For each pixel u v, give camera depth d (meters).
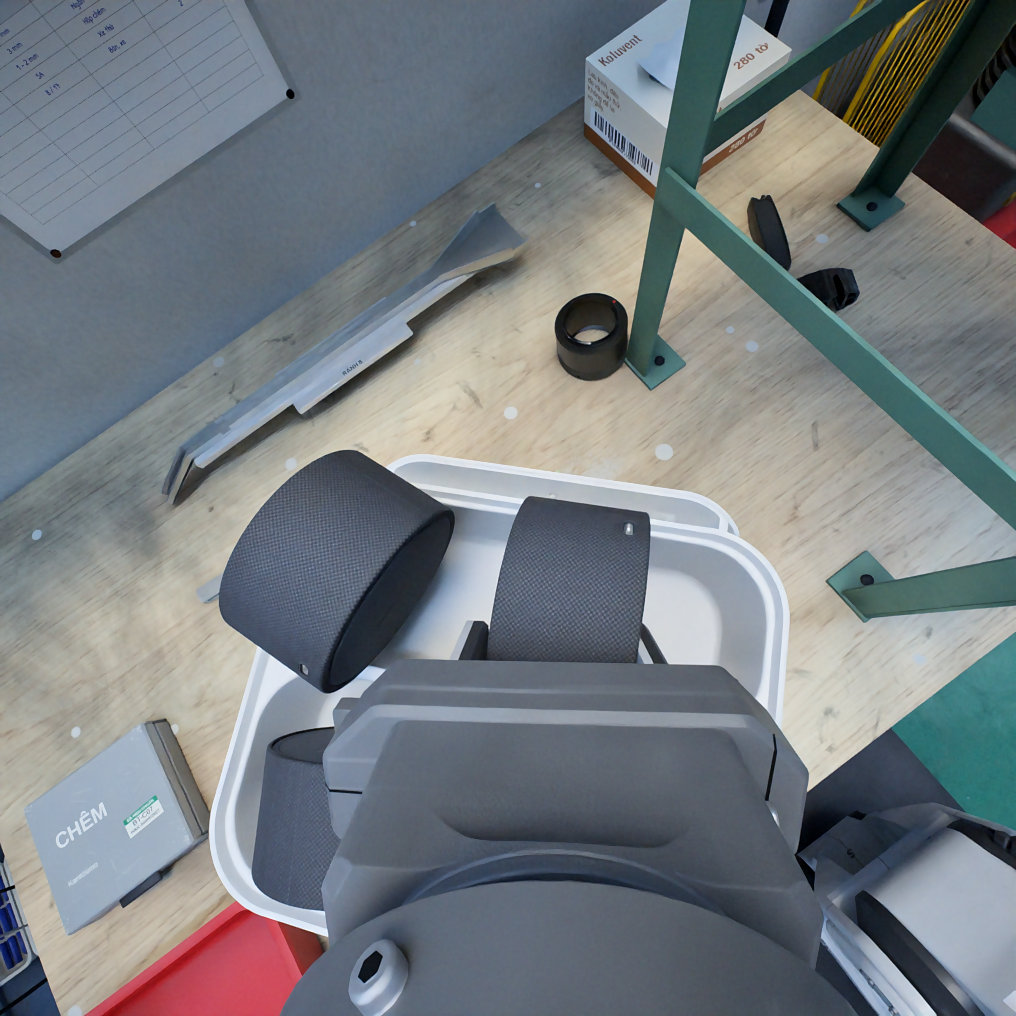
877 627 0.364
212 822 0.238
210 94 0.347
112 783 0.382
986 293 0.412
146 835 0.369
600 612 0.176
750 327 0.431
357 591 0.182
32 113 0.304
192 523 0.455
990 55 0.332
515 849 0.079
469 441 0.439
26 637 0.449
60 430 0.477
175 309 0.451
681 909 0.060
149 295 0.429
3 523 0.480
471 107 0.467
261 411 0.427
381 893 0.085
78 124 0.320
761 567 0.236
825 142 0.464
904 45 0.654
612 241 0.468
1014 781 0.995
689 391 0.424
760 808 0.094
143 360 0.471
